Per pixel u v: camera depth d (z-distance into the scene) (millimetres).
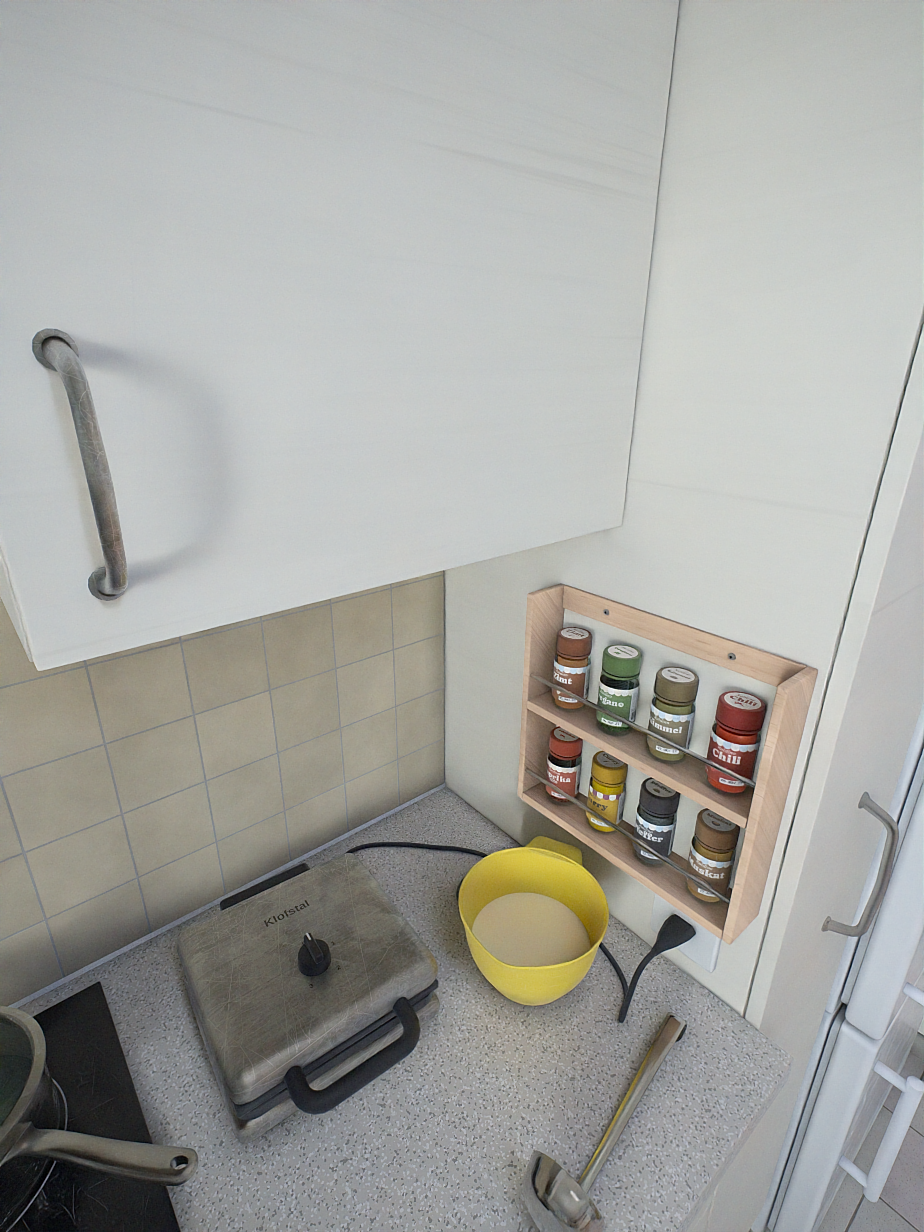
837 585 544
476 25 421
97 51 305
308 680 875
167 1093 658
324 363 421
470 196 455
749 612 611
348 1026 635
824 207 488
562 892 820
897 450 489
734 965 729
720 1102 651
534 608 759
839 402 510
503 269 491
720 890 672
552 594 774
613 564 724
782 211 510
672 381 616
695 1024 726
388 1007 660
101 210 323
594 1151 611
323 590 473
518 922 794
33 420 330
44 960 753
